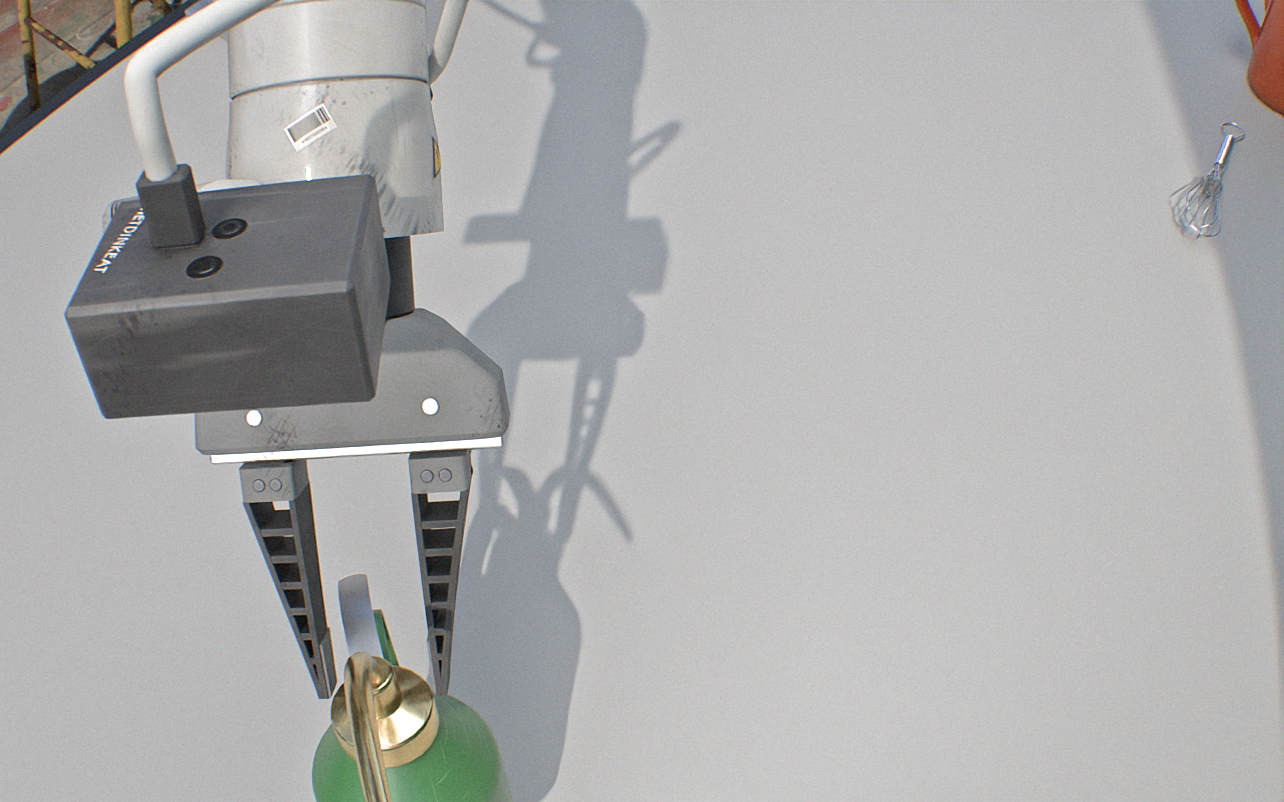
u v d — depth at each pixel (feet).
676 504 1.989
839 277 2.274
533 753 1.734
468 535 1.978
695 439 2.066
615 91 2.672
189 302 0.681
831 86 2.642
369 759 0.911
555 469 2.048
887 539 1.917
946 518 1.932
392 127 1.081
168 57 0.643
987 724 1.701
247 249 0.720
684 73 2.699
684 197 2.437
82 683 1.831
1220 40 2.752
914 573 1.875
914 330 2.182
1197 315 2.163
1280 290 2.191
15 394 2.250
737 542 1.936
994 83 2.632
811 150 2.506
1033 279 2.243
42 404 2.226
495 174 2.522
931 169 2.451
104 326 0.684
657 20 2.845
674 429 2.082
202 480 2.082
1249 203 2.355
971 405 2.069
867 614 1.837
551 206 2.447
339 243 0.722
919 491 1.969
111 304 0.678
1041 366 2.111
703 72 2.698
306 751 1.749
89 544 2.008
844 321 2.206
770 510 1.969
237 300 0.684
